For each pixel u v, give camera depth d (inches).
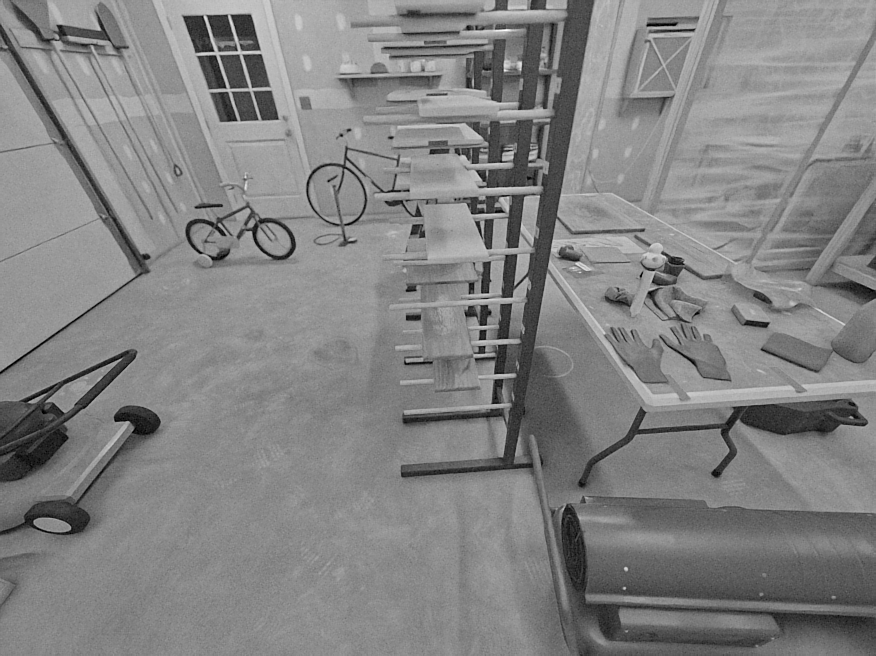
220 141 153.04
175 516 54.48
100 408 73.48
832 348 37.56
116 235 116.87
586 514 34.19
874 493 54.48
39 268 92.92
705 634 30.80
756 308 42.48
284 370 81.71
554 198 32.17
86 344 92.24
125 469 61.48
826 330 40.16
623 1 108.34
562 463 60.15
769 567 30.66
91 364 85.41
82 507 56.07
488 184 58.59
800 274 113.06
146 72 137.31
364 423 68.36
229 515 54.38
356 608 44.32
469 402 72.08
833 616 34.27
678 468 58.81
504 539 50.49
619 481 57.21
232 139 152.89
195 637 42.41
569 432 65.34
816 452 60.56
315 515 54.03
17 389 78.89
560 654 40.28
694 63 81.44
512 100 150.92
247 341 91.40
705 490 55.60
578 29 25.00
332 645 41.47
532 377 77.58
